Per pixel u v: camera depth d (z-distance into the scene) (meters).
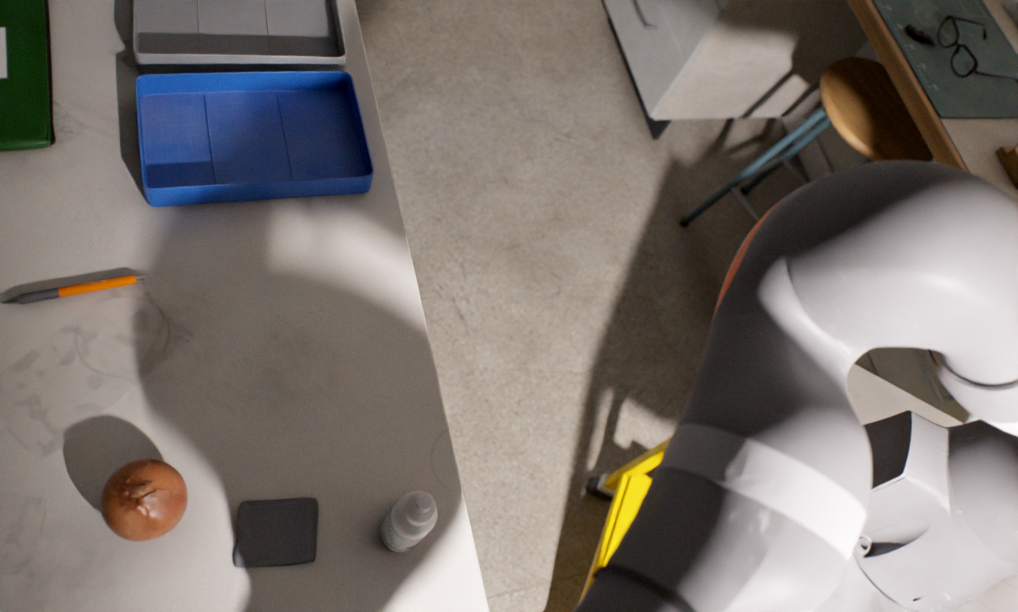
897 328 0.522
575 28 2.533
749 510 0.462
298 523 0.759
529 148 2.248
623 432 1.921
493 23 2.435
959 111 1.393
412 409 0.847
